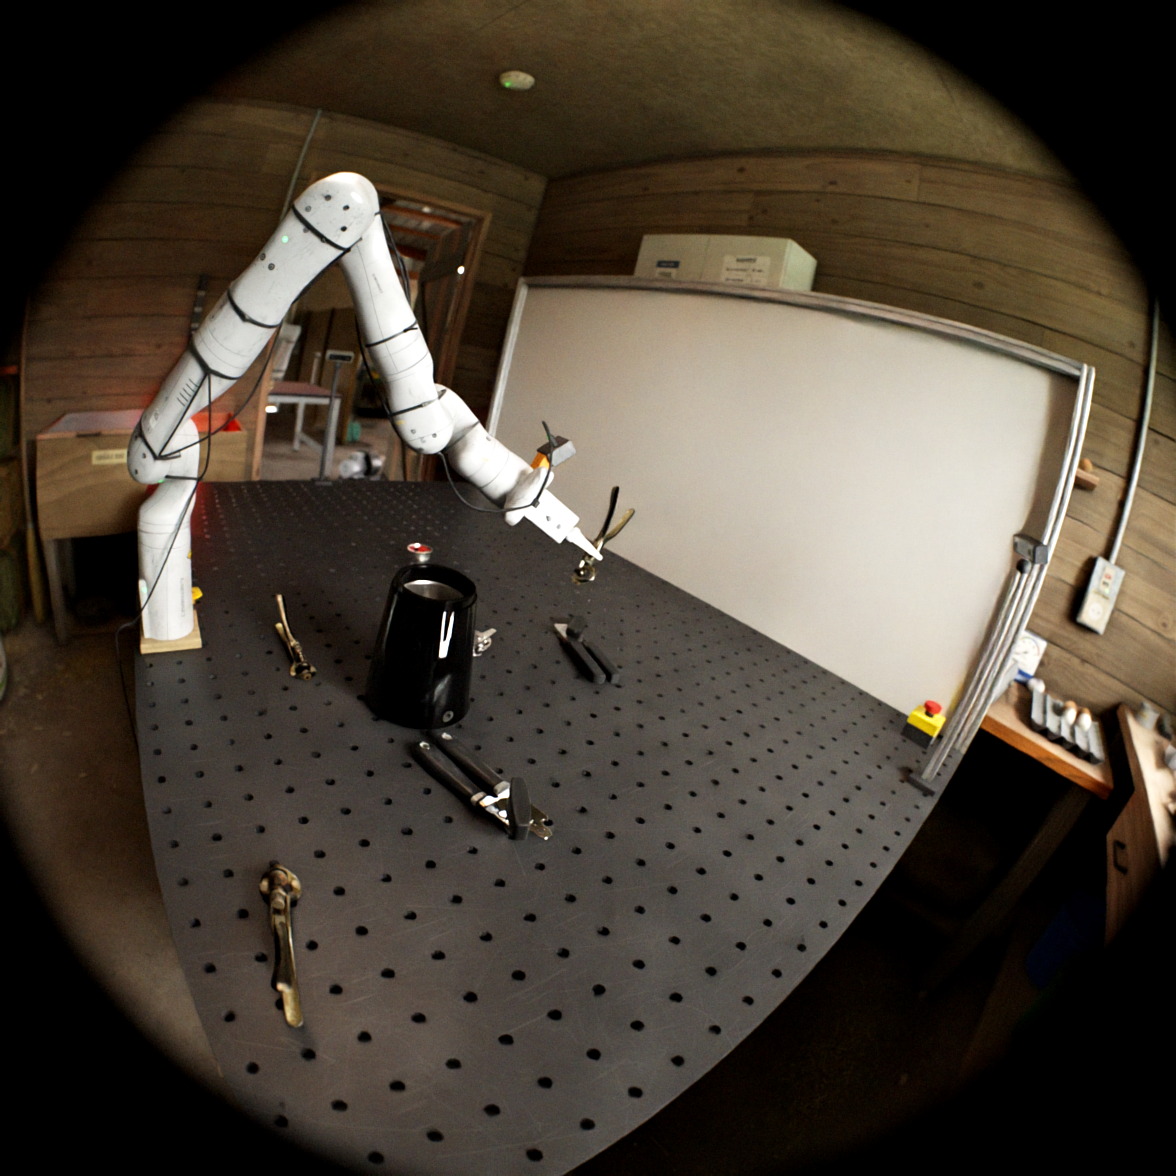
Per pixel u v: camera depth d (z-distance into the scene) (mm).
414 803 596
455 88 1630
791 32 902
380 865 497
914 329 992
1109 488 1103
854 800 768
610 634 1161
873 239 1550
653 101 1585
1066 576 1242
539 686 909
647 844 621
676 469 1522
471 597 710
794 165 1700
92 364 1634
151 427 562
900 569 1089
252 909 389
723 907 540
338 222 458
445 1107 272
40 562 1594
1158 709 983
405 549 1346
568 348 1803
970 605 973
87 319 1520
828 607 1225
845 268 1656
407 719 714
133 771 1211
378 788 601
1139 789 654
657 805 693
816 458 1217
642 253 2054
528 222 2824
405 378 641
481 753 715
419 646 684
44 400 1509
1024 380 827
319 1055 281
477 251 2719
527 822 550
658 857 603
